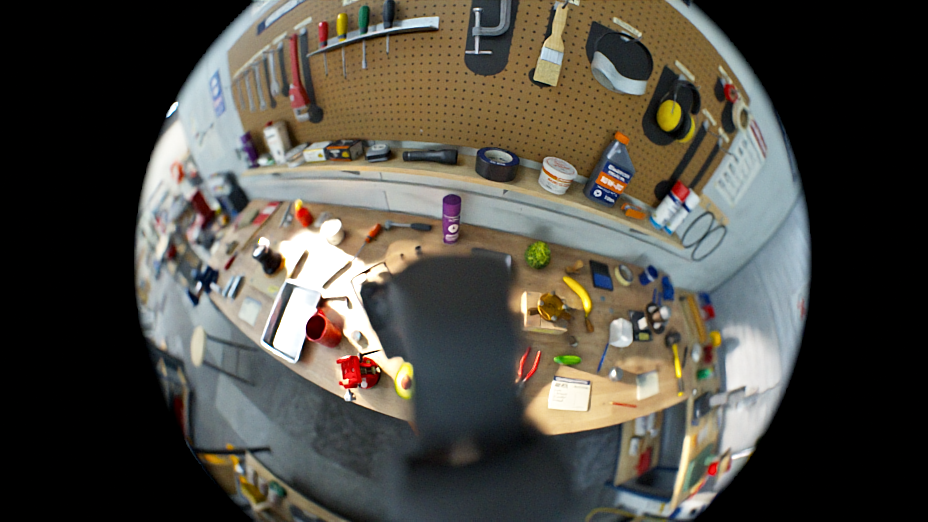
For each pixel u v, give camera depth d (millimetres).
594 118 390
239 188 748
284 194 803
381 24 226
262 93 286
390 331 164
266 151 528
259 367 901
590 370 531
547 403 468
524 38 261
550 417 442
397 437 934
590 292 712
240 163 571
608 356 561
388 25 217
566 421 433
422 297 59
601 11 132
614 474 683
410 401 64
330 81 348
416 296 60
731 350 517
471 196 701
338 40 235
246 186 710
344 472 662
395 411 416
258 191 781
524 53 295
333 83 356
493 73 354
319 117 450
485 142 525
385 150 491
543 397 479
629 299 713
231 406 522
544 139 483
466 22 241
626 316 662
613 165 415
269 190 776
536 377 515
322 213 780
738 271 605
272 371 935
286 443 623
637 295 731
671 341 553
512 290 65
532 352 560
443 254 99
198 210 538
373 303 154
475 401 53
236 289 467
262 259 484
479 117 463
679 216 457
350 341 506
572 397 477
